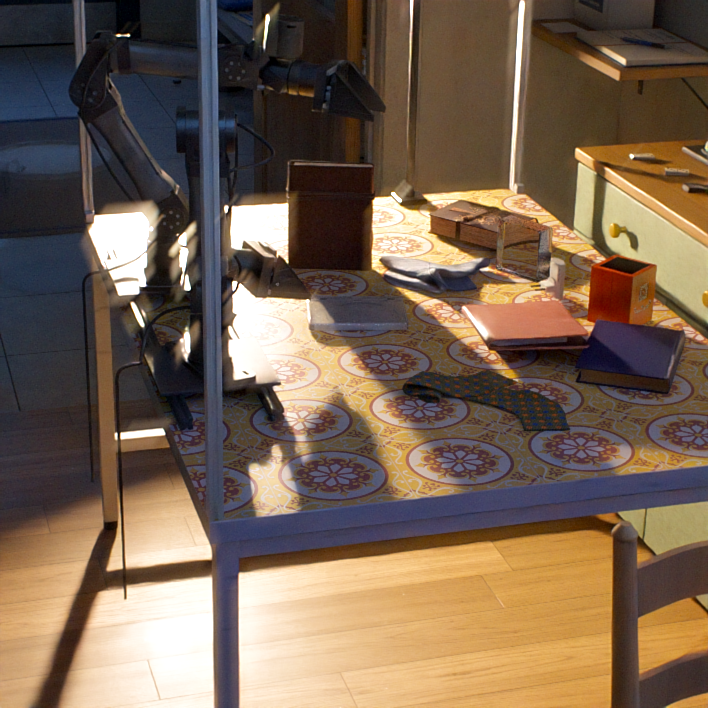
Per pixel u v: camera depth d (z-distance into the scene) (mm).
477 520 2302
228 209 2637
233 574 2228
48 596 3338
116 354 4503
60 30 8037
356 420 2477
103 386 3463
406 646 3191
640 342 2713
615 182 3359
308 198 3036
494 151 4188
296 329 2810
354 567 3466
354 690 3052
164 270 2955
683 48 3680
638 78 3558
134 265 3014
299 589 3380
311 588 3384
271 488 2268
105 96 2818
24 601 3319
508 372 2656
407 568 3466
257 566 3462
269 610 3303
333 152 4322
